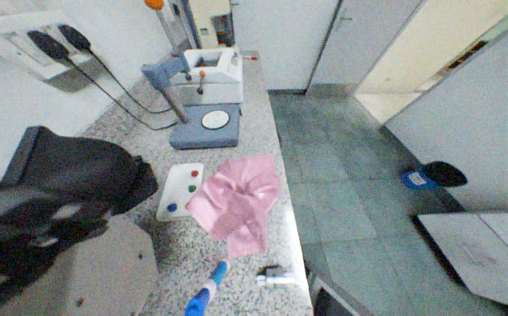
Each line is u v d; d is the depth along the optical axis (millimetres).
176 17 680
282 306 179
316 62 1694
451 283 755
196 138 319
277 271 188
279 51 1565
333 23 1258
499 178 782
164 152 354
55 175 147
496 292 594
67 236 67
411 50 1570
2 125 193
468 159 905
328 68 1652
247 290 190
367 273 800
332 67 1641
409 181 1108
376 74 1857
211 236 234
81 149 184
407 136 1293
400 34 1343
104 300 84
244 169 315
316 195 1117
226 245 226
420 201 1063
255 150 353
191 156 345
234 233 232
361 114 1802
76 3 286
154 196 280
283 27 1354
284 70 1783
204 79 383
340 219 997
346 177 1214
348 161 1323
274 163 328
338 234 937
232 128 337
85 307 73
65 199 55
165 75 243
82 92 299
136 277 118
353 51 1473
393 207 1040
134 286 111
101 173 181
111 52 367
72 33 249
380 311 698
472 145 884
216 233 234
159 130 410
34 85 226
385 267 814
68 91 274
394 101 2011
